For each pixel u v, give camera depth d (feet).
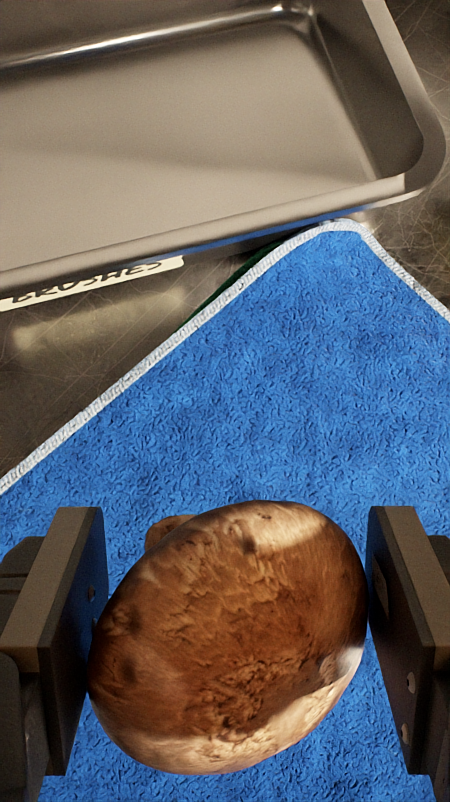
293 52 1.022
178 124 0.975
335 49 0.991
